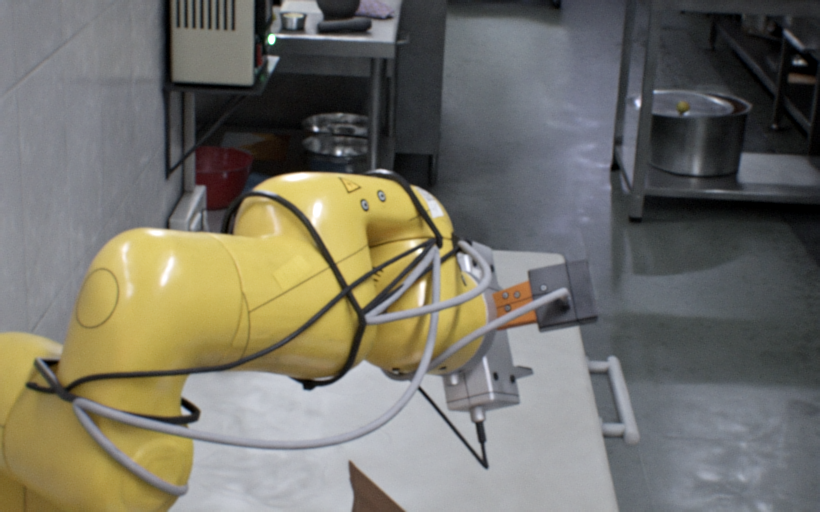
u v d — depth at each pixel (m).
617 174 5.986
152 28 2.347
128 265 0.769
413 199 0.942
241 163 4.711
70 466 0.769
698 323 4.502
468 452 1.782
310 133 5.160
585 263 1.004
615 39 8.636
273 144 5.353
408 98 5.589
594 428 1.861
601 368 2.102
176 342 0.771
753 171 5.706
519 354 2.068
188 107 2.664
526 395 1.942
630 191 5.458
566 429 1.853
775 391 4.057
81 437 0.768
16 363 0.825
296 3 4.317
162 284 0.765
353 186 0.904
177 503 1.634
